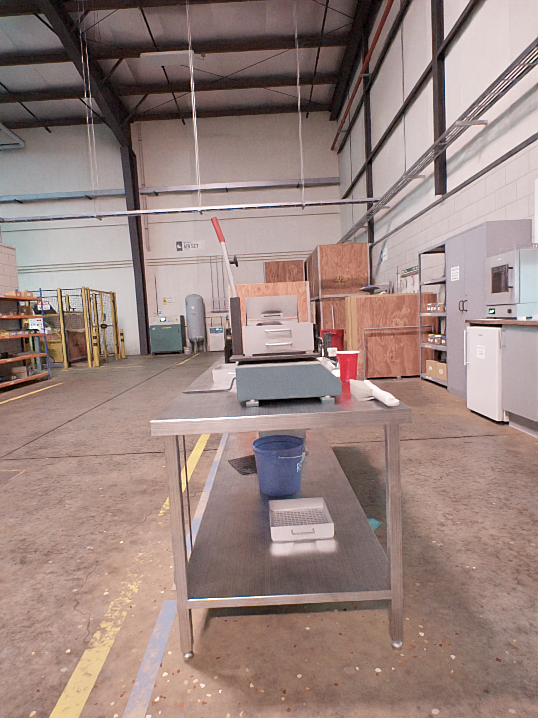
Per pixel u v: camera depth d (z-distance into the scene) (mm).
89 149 13762
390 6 7326
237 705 1136
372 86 9387
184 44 10521
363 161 10550
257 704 1136
